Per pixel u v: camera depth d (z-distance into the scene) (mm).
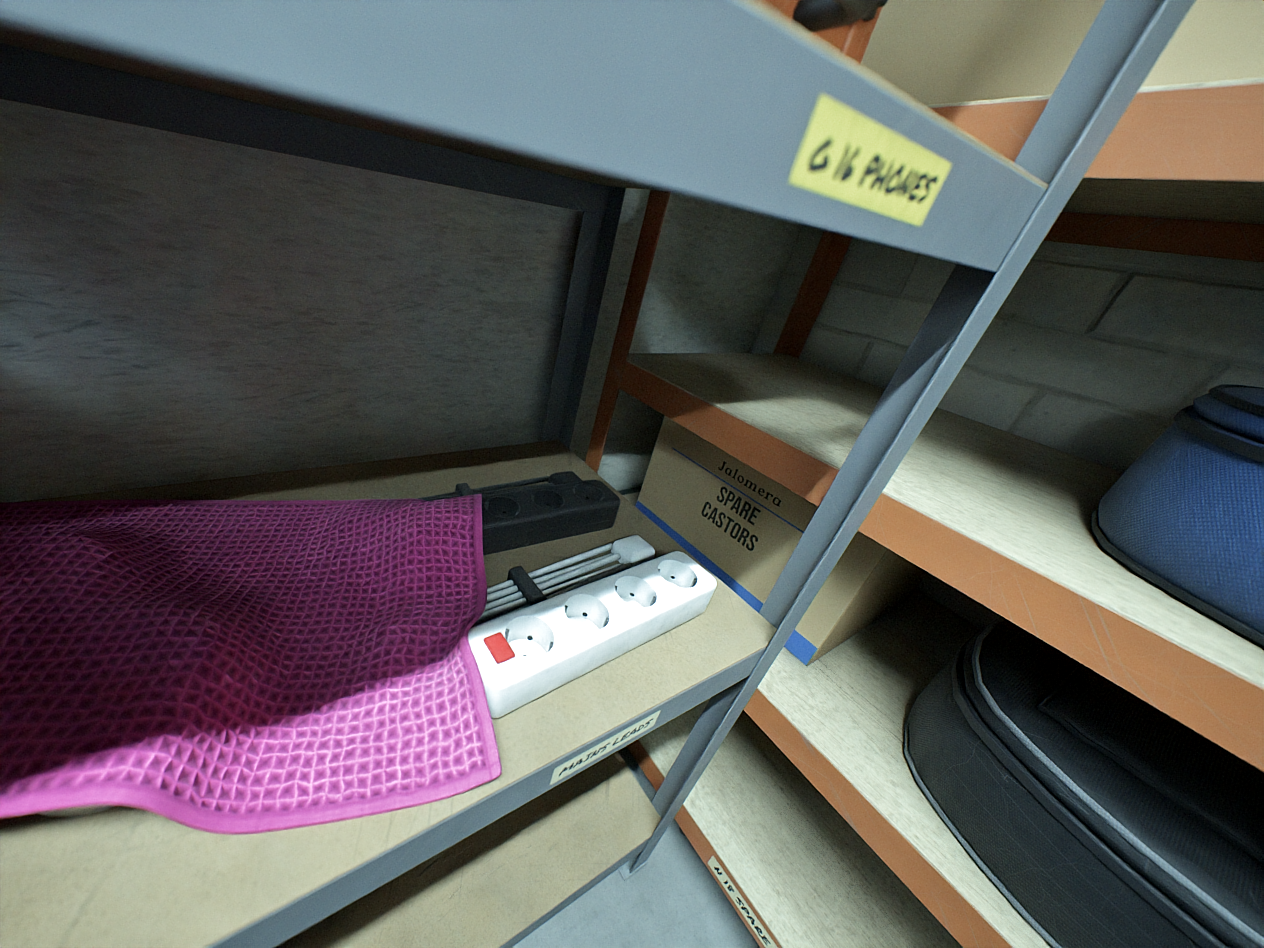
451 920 521
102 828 243
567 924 622
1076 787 343
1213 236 481
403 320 574
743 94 128
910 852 412
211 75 291
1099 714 387
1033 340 610
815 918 575
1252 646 278
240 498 498
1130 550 339
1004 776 383
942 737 437
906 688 565
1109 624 294
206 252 448
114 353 452
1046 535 368
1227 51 286
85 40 69
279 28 78
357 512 476
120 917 216
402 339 586
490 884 554
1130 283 536
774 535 583
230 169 427
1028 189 237
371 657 342
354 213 492
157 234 424
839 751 477
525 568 472
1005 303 628
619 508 601
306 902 238
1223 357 490
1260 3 275
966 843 410
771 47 125
